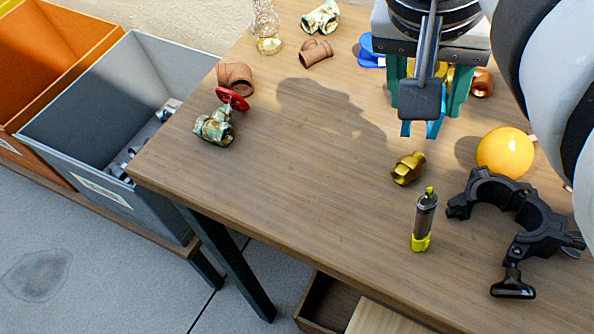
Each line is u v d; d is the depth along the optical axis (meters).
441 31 0.261
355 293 1.317
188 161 0.649
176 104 1.413
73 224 1.614
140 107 1.338
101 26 1.290
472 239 0.523
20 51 1.397
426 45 0.241
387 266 0.518
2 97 1.398
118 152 1.324
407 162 0.560
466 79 0.353
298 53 0.719
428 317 0.492
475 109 0.630
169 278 1.441
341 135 0.637
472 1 0.252
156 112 1.357
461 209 0.512
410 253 0.523
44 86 1.497
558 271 0.491
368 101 0.667
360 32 0.757
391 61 0.359
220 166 0.635
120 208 1.159
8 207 1.698
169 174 0.640
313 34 0.771
